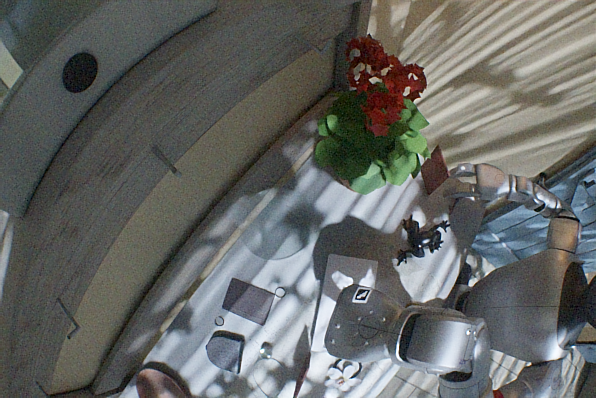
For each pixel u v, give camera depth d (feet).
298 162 2.200
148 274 1.164
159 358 1.295
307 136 1.726
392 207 1.727
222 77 0.741
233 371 1.253
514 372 3.184
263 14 0.229
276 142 1.502
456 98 2.411
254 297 1.487
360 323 0.674
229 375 1.294
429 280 1.526
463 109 2.458
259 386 1.270
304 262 1.592
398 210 1.718
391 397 3.357
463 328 0.445
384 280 1.537
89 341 0.804
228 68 0.256
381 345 0.584
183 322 1.420
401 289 1.512
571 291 0.604
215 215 1.331
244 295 1.490
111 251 0.811
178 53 0.190
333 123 1.174
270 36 0.269
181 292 1.441
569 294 0.606
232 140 1.207
